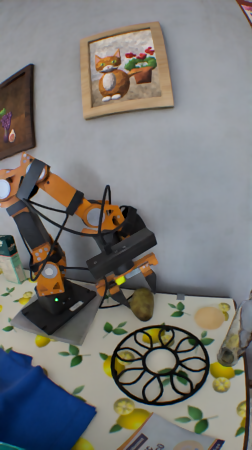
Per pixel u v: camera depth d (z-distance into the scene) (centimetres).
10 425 13.5
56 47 35.0
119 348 31.9
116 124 41.8
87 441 14.4
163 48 27.8
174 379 25.0
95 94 39.2
